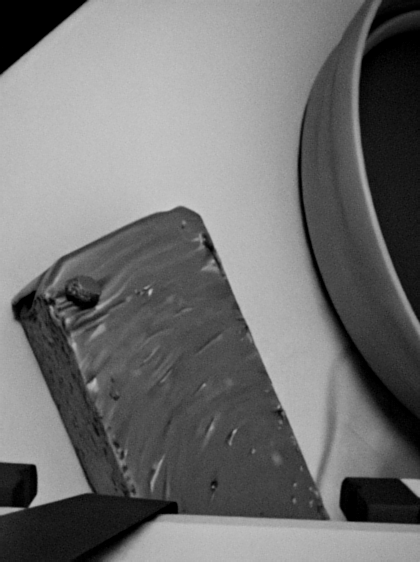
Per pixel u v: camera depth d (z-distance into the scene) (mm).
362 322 196
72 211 172
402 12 239
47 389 159
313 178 202
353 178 179
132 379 142
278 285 198
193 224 158
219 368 153
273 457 154
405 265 220
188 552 58
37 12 1211
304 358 197
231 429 151
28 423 155
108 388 139
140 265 149
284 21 225
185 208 158
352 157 179
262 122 210
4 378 154
